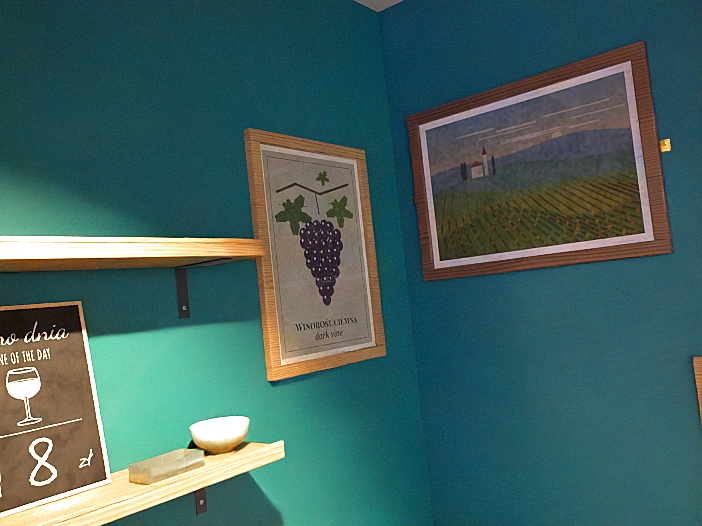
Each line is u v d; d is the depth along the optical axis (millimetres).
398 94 1747
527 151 1501
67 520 792
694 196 1283
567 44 1442
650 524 1352
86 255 851
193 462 976
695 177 1281
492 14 1560
